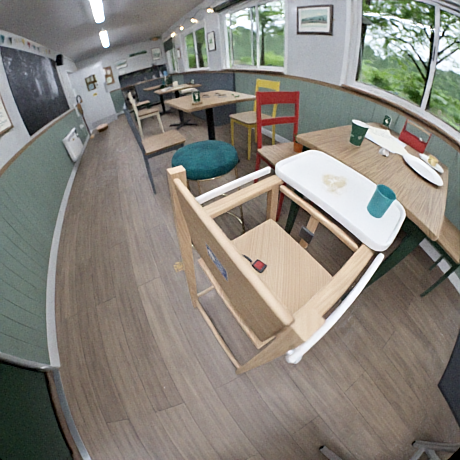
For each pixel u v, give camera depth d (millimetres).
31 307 697
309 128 1790
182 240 486
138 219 1500
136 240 1345
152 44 3925
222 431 514
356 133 637
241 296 271
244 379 706
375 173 528
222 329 896
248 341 842
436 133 634
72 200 1829
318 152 608
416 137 748
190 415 577
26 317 610
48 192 1418
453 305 625
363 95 1046
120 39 2907
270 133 2416
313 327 144
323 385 621
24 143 1030
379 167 557
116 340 839
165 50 3999
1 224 643
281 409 573
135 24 2179
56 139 1815
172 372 737
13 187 836
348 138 737
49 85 1550
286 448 407
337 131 796
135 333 878
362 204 429
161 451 407
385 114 885
